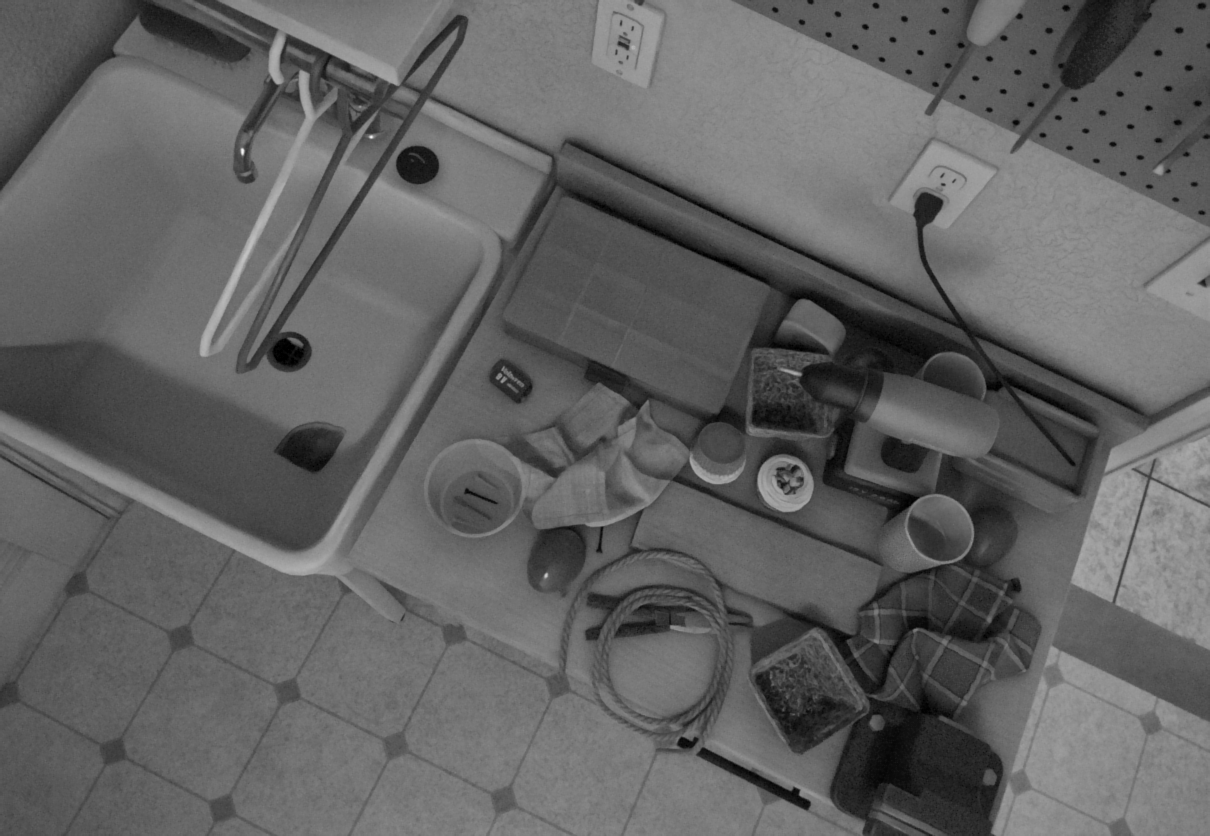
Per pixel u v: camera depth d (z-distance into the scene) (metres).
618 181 1.181
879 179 1.022
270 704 1.859
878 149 0.983
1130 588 2.099
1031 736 1.984
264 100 1.110
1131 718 2.015
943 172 0.961
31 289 1.291
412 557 1.094
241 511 1.421
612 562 1.114
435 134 1.277
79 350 1.436
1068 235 0.971
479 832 1.830
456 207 1.249
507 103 1.200
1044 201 0.945
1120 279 0.993
